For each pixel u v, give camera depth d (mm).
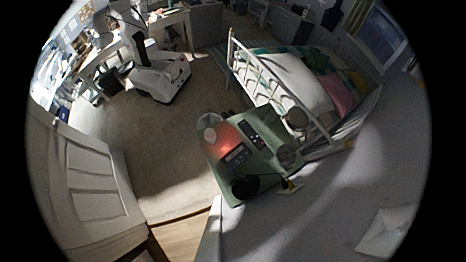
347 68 1113
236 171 567
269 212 314
